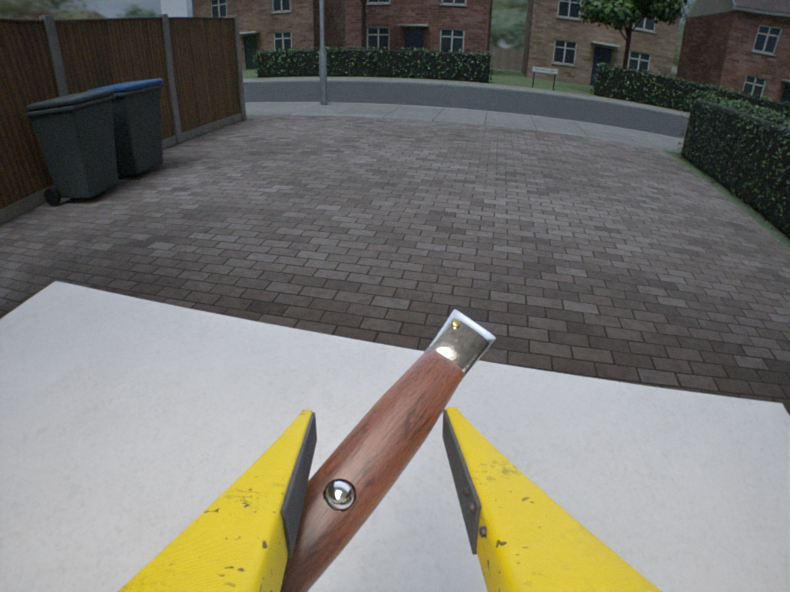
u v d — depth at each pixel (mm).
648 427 484
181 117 5761
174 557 76
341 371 569
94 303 690
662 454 447
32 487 377
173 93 5417
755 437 456
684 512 380
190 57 5627
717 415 493
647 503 394
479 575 342
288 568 116
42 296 705
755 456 431
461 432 135
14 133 3286
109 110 3597
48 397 492
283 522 97
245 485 104
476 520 99
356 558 355
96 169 3630
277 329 644
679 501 392
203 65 5964
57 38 3435
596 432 481
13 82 3150
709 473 418
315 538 122
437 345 171
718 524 362
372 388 543
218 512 92
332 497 127
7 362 543
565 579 72
